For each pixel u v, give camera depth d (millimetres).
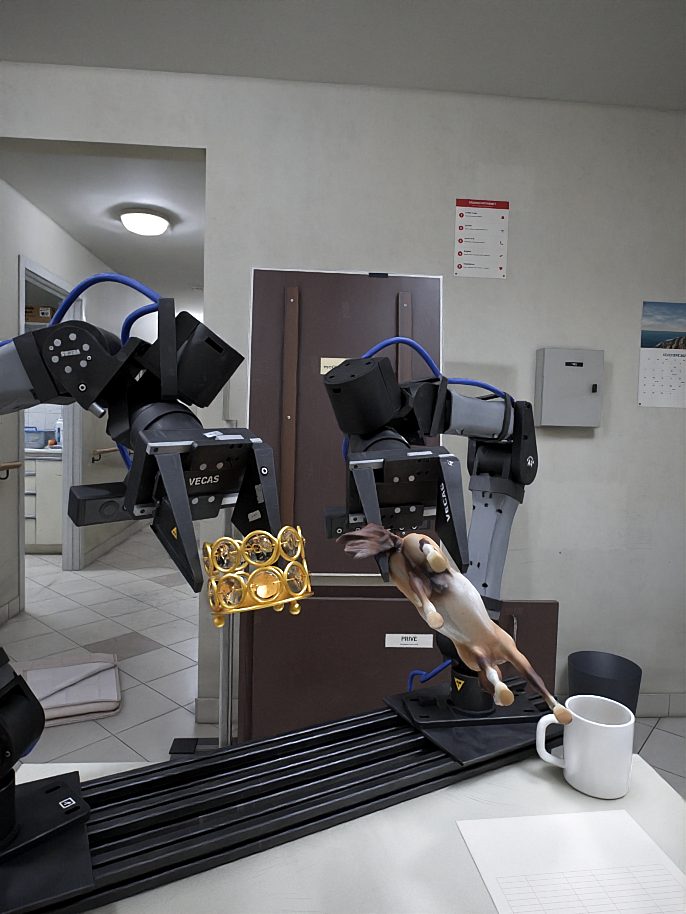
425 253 2219
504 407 802
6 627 3184
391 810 671
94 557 4697
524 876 575
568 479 2308
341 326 1726
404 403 620
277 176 2162
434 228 2216
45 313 5078
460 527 505
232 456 464
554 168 2238
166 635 3140
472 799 695
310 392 1701
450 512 513
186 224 3792
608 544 2335
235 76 2132
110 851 554
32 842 545
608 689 2062
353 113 2171
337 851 604
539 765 769
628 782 710
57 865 527
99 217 3698
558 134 2233
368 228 2198
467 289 2238
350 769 728
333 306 1729
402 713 826
